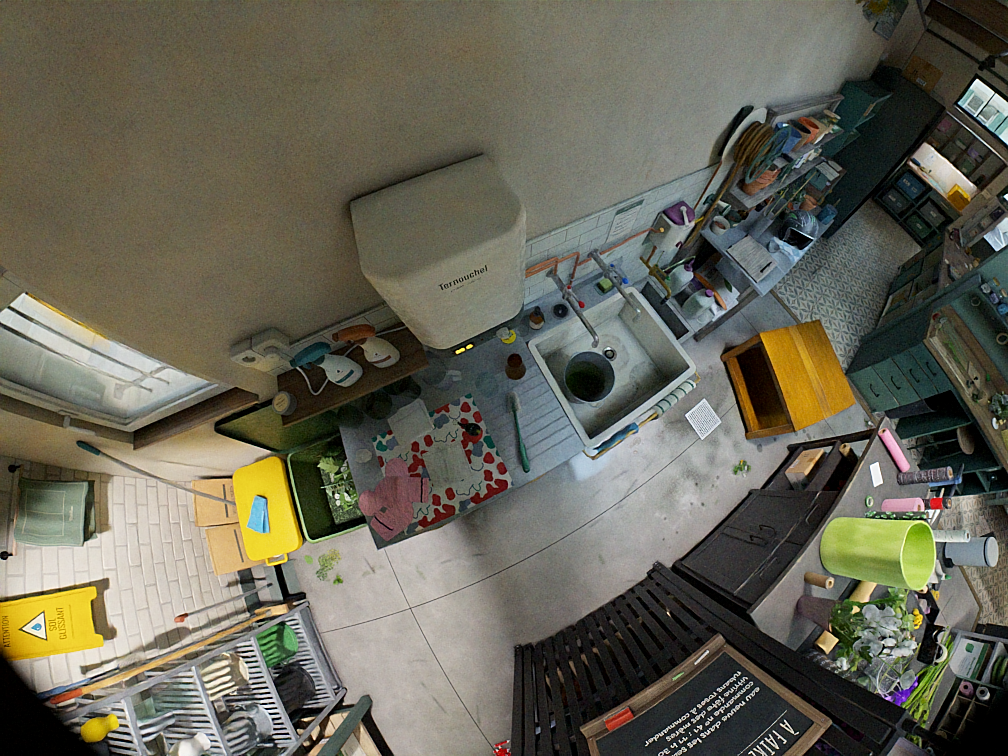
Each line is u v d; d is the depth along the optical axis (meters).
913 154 2.707
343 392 0.812
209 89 0.285
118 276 0.337
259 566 1.147
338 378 0.757
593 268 1.449
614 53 0.592
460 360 1.277
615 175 0.960
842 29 0.926
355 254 0.668
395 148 0.531
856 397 1.775
